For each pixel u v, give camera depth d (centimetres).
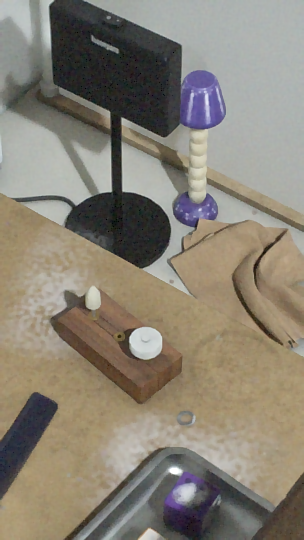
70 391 99.4
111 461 95.4
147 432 97.1
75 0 108.2
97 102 112.5
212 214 126.4
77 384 99.8
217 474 93.0
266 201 127.6
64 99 136.6
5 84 135.2
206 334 103.0
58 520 92.2
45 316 104.0
